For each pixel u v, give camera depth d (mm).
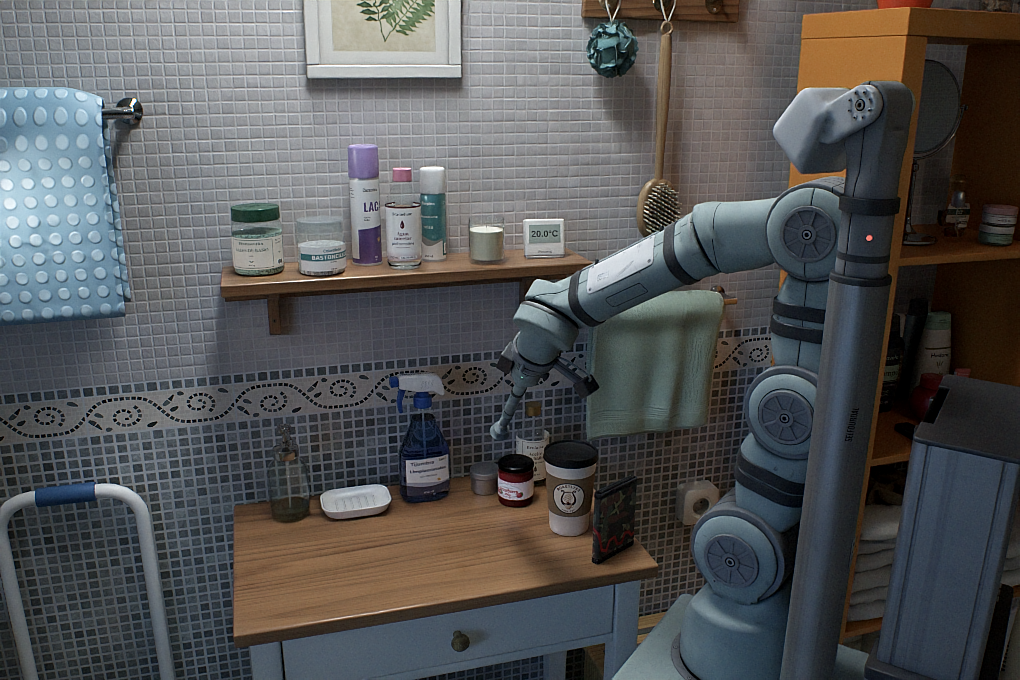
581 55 1540
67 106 1232
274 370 1541
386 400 1620
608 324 1614
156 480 1535
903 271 1888
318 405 1584
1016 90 1577
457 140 1519
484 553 1419
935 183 1846
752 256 948
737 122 1667
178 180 1403
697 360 1695
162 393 1494
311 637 1270
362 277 1392
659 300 1640
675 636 1164
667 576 1937
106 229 1288
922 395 1693
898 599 867
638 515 1865
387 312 1572
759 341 1827
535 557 1408
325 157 1462
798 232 887
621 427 1681
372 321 1568
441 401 1653
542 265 1478
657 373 1679
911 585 856
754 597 1020
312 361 1557
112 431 1487
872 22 1387
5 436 1436
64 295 1297
